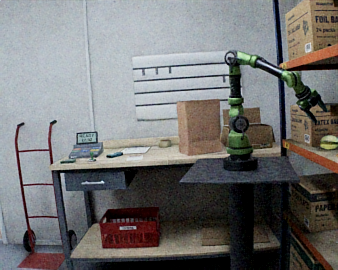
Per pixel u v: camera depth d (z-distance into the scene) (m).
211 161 1.715
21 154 2.665
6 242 2.741
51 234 2.727
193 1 2.489
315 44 1.358
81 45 2.555
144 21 2.519
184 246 2.152
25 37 2.565
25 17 2.548
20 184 2.475
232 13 2.487
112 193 2.666
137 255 2.058
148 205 2.664
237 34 2.502
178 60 2.521
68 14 2.534
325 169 2.158
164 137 2.581
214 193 2.633
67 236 2.075
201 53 2.509
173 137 2.579
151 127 2.599
